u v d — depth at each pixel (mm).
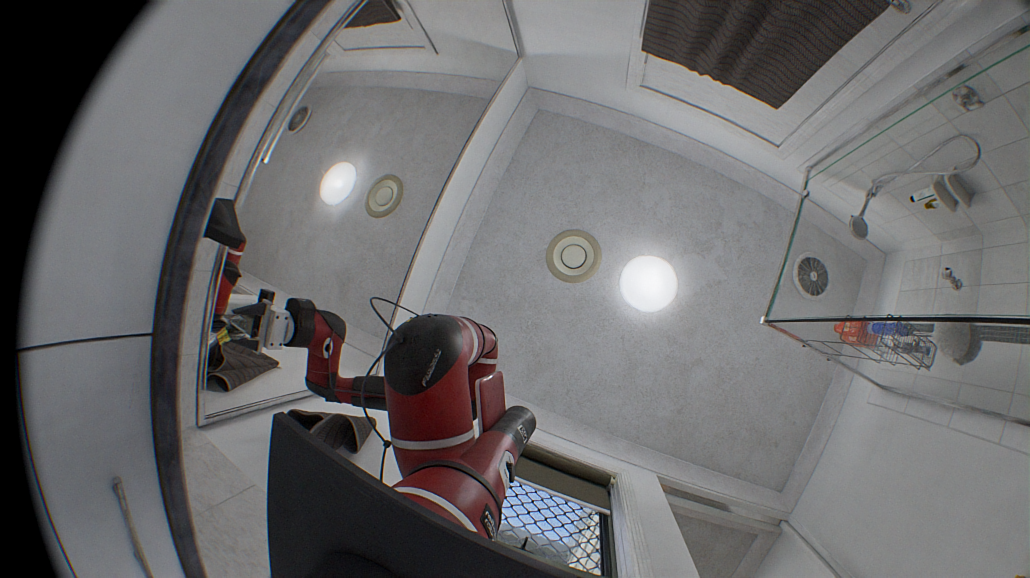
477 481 379
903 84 587
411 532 190
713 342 1840
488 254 1795
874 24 443
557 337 1839
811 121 1059
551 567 200
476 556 191
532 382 1863
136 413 132
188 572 179
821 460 1795
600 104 1615
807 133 1141
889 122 790
